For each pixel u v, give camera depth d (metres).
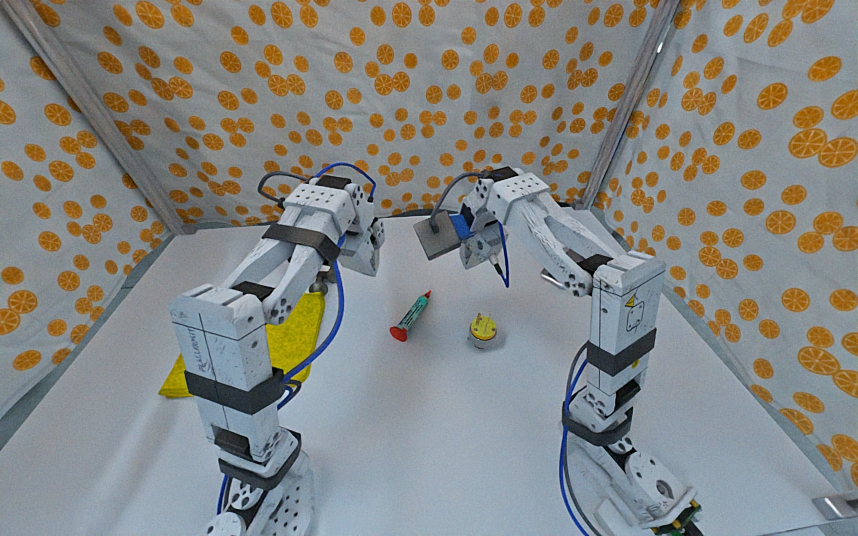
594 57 0.545
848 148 0.318
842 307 0.321
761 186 0.397
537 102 0.571
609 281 0.215
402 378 0.416
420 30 0.486
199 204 0.644
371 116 0.548
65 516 0.306
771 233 0.391
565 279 0.251
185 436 0.361
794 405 0.374
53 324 0.421
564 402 0.320
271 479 0.250
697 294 0.498
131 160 0.526
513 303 0.515
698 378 0.421
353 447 0.354
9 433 1.045
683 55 0.481
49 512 0.309
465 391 0.404
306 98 0.520
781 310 0.379
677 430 0.372
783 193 0.375
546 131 0.613
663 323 0.489
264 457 0.237
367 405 0.389
